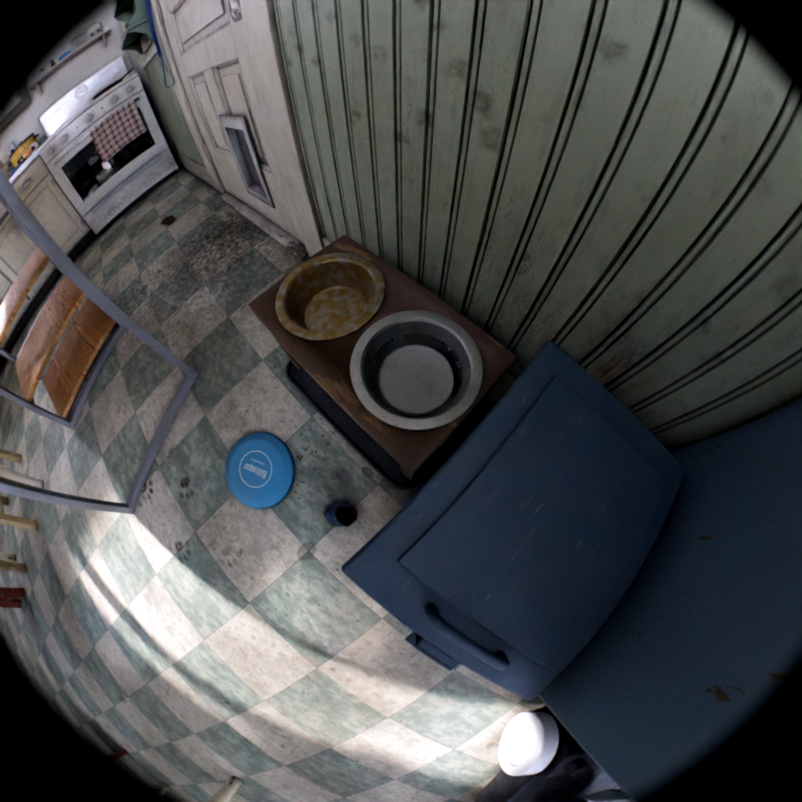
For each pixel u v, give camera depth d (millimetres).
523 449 270
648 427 382
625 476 255
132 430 672
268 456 645
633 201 202
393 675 458
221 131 693
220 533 583
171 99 682
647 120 130
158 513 584
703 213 149
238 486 613
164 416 670
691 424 302
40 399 688
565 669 194
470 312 555
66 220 839
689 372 266
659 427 362
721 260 160
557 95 170
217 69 413
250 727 331
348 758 313
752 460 168
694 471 265
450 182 354
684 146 122
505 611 208
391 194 452
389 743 352
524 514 245
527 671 181
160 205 1183
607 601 206
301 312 562
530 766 191
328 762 297
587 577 216
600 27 82
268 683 420
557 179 247
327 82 310
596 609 204
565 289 353
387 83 266
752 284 142
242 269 909
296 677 439
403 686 444
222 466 651
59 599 350
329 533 602
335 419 703
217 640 458
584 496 249
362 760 313
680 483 251
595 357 392
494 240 384
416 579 227
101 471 608
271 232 977
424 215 442
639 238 225
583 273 314
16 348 818
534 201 293
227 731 303
